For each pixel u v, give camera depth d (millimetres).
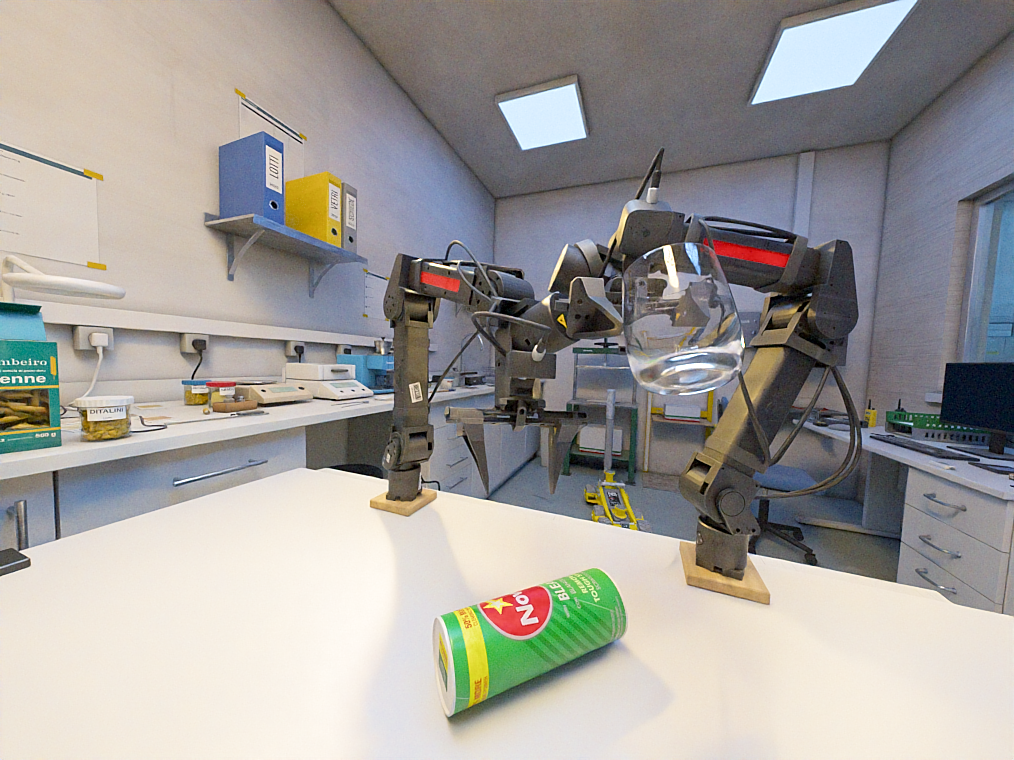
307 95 1710
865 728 269
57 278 712
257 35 1480
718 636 356
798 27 1798
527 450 3395
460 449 2065
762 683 305
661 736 258
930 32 1840
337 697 279
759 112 2455
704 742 255
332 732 253
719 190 3117
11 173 925
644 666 318
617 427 3301
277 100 1574
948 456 1426
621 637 332
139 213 1164
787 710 281
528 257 3793
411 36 1969
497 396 393
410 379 604
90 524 658
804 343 416
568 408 3225
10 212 927
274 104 1562
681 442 3319
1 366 577
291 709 268
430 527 565
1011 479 1167
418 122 2540
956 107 2127
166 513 581
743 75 2151
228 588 402
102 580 408
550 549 511
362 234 2092
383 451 1863
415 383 612
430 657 319
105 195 1089
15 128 928
